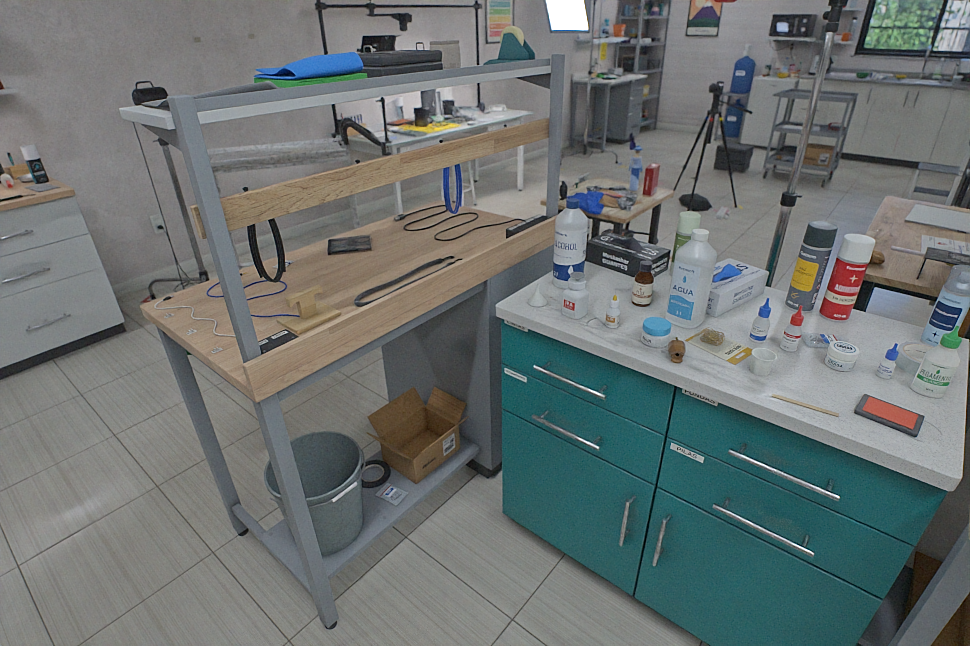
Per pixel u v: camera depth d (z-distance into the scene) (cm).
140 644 147.4
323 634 149.9
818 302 133.8
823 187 528.7
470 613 154.8
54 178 297.1
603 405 128.2
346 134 290.3
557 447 145.2
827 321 125.5
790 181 171.8
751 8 675.6
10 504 192.0
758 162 621.8
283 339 112.2
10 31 263.7
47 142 289.6
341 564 151.8
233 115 91.4
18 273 251.1
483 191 533.3
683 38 741.8
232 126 365.4
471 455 189.7
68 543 177.1
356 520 156.2
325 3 371.4
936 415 95.2
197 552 173.9
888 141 592.2
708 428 111.5
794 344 113.4
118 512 188.6
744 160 573.3
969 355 122.3
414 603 157.8
